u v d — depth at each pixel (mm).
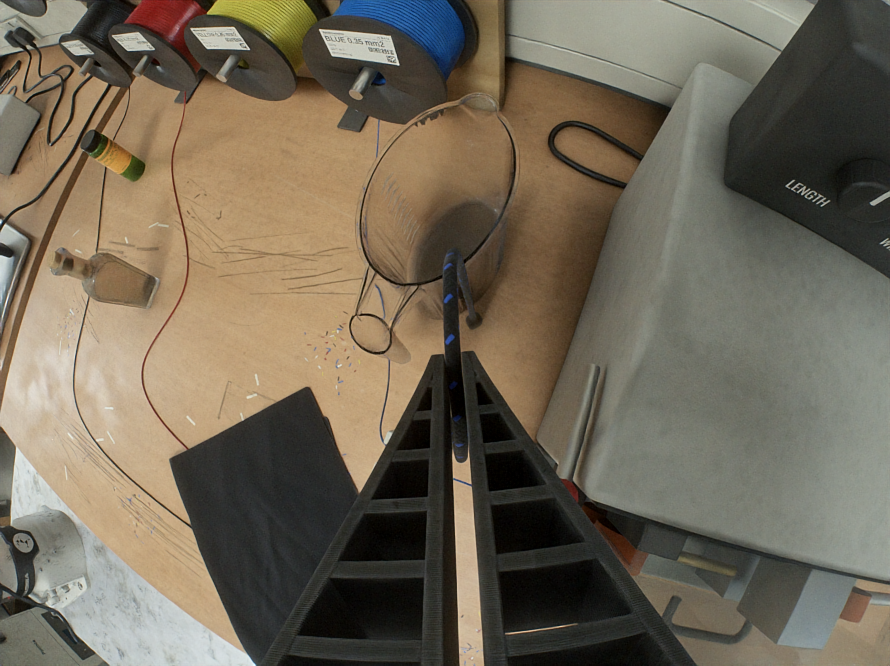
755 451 140
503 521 72
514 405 360
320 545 357
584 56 328
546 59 353
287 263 411
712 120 165
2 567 343
